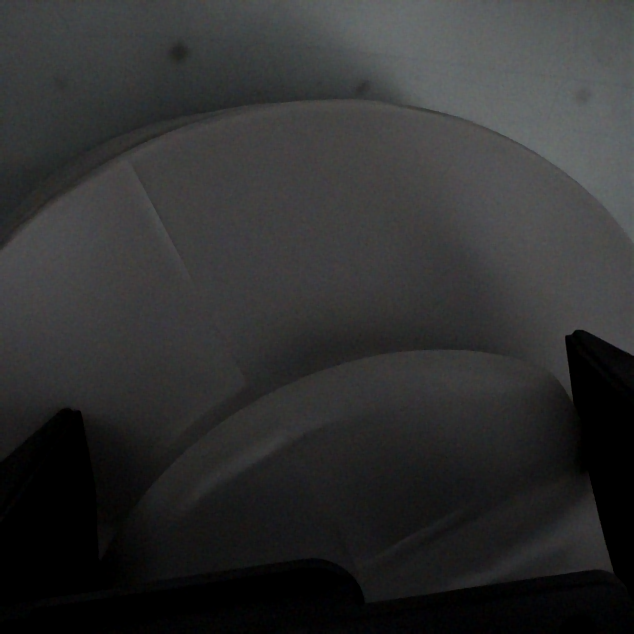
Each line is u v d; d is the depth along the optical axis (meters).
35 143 0.311
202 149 0.249
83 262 0.247
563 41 0.333
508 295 0.262
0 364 0.248
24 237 0.247
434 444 0.221
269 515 0.217
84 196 0.247
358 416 0.217
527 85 0.334
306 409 0.216
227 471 0.215
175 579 0.166
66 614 0.164
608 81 0.339
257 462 0.215
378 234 0.254
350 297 0.252
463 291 0.258
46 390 0.248
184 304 0.247
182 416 0.247
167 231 0.248
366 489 0.220
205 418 0.247
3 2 0.301
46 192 0.267
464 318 0.258
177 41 0.312
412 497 0.222
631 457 0.207
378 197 0.254
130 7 0.308
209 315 0.248
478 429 0.222
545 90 0.336
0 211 0.314
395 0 0.321
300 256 0.250
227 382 0.248
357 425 0.217
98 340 0.247
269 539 0.218
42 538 0.211
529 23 0.330
